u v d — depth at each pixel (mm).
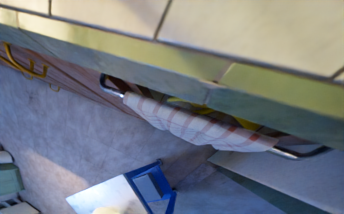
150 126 799
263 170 235
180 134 288
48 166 1700
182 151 788
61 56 140
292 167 186
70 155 1345
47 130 1303
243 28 60
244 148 170
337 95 58
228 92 77
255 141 147
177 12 67
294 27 54
